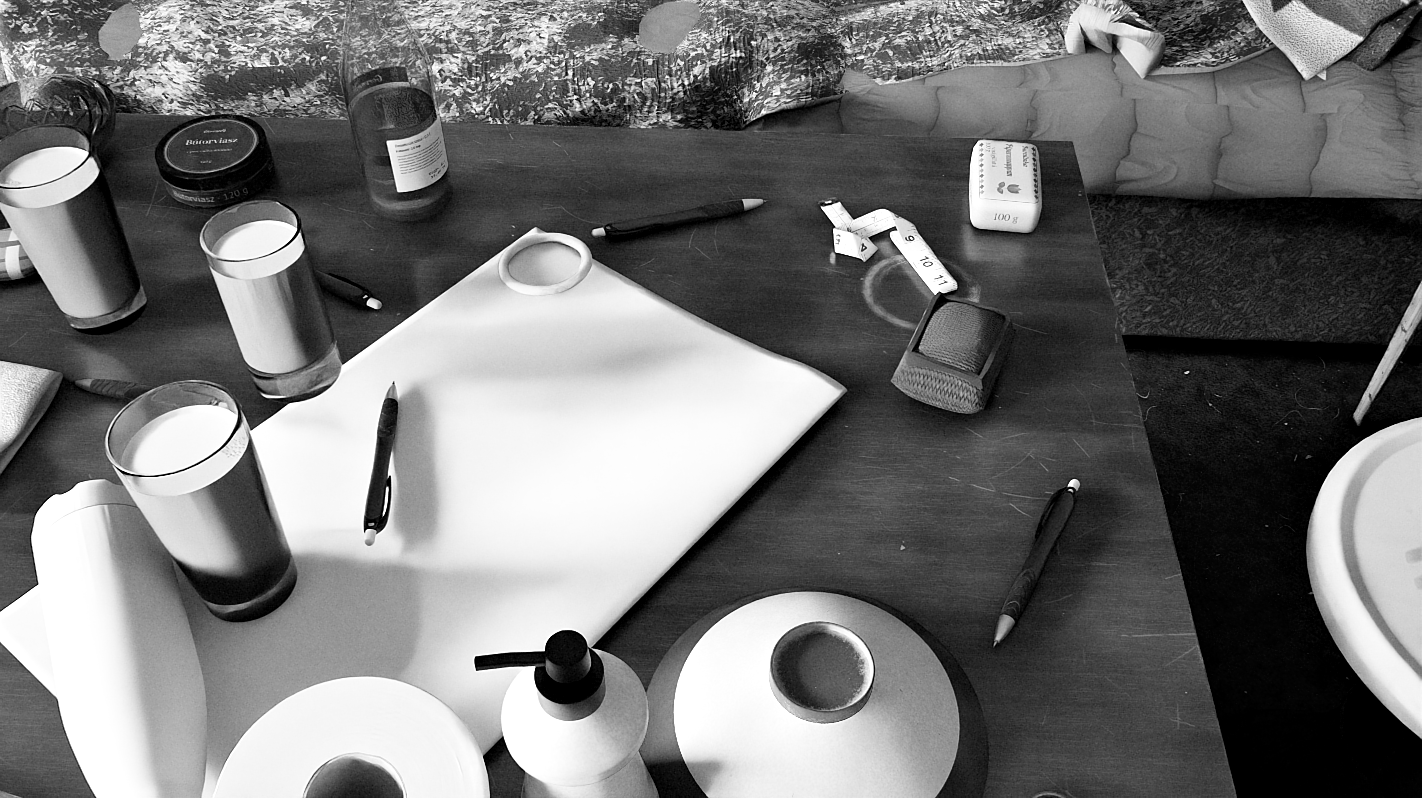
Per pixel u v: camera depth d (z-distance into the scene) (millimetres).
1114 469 844
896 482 836
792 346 921
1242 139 1258
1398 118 1249
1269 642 1312
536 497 822
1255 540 1400
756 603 739
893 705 668
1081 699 728
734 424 851
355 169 1060
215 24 1265
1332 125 1249
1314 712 1223
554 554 783
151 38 1261
